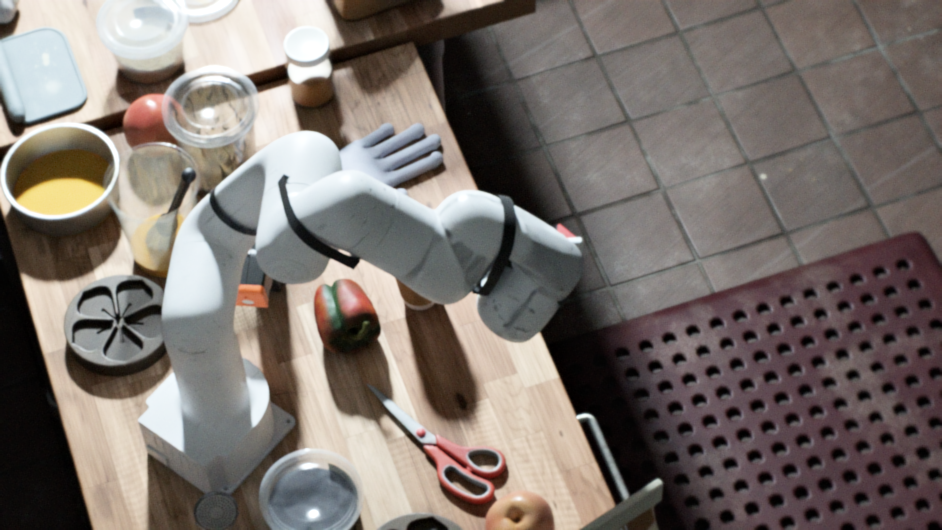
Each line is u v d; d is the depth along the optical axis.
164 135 2.937
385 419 2.744
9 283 3.992
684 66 4.136
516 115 4.106
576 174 4.024
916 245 3.877
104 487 2.724
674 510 3.641
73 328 2.826
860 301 3.818
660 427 3.717
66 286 2.887
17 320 3.949
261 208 2.417
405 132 2.962
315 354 2.802
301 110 3.011
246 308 2.847
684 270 3.896
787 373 3.754
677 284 3.882
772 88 4.092
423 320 2.817
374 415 2.748
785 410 3.716
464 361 2.780
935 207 3.925
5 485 3.771
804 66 4.114
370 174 2.923
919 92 4.062
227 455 2.648
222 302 2.529
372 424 2.742
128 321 2.830
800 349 3.777
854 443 3.673
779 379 3.749
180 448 2.657
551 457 2.698
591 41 4.186
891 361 3.751
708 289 3.871
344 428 2.742
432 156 2.936
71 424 2.775
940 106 4.043
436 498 2.680
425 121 2.985
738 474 3.659
